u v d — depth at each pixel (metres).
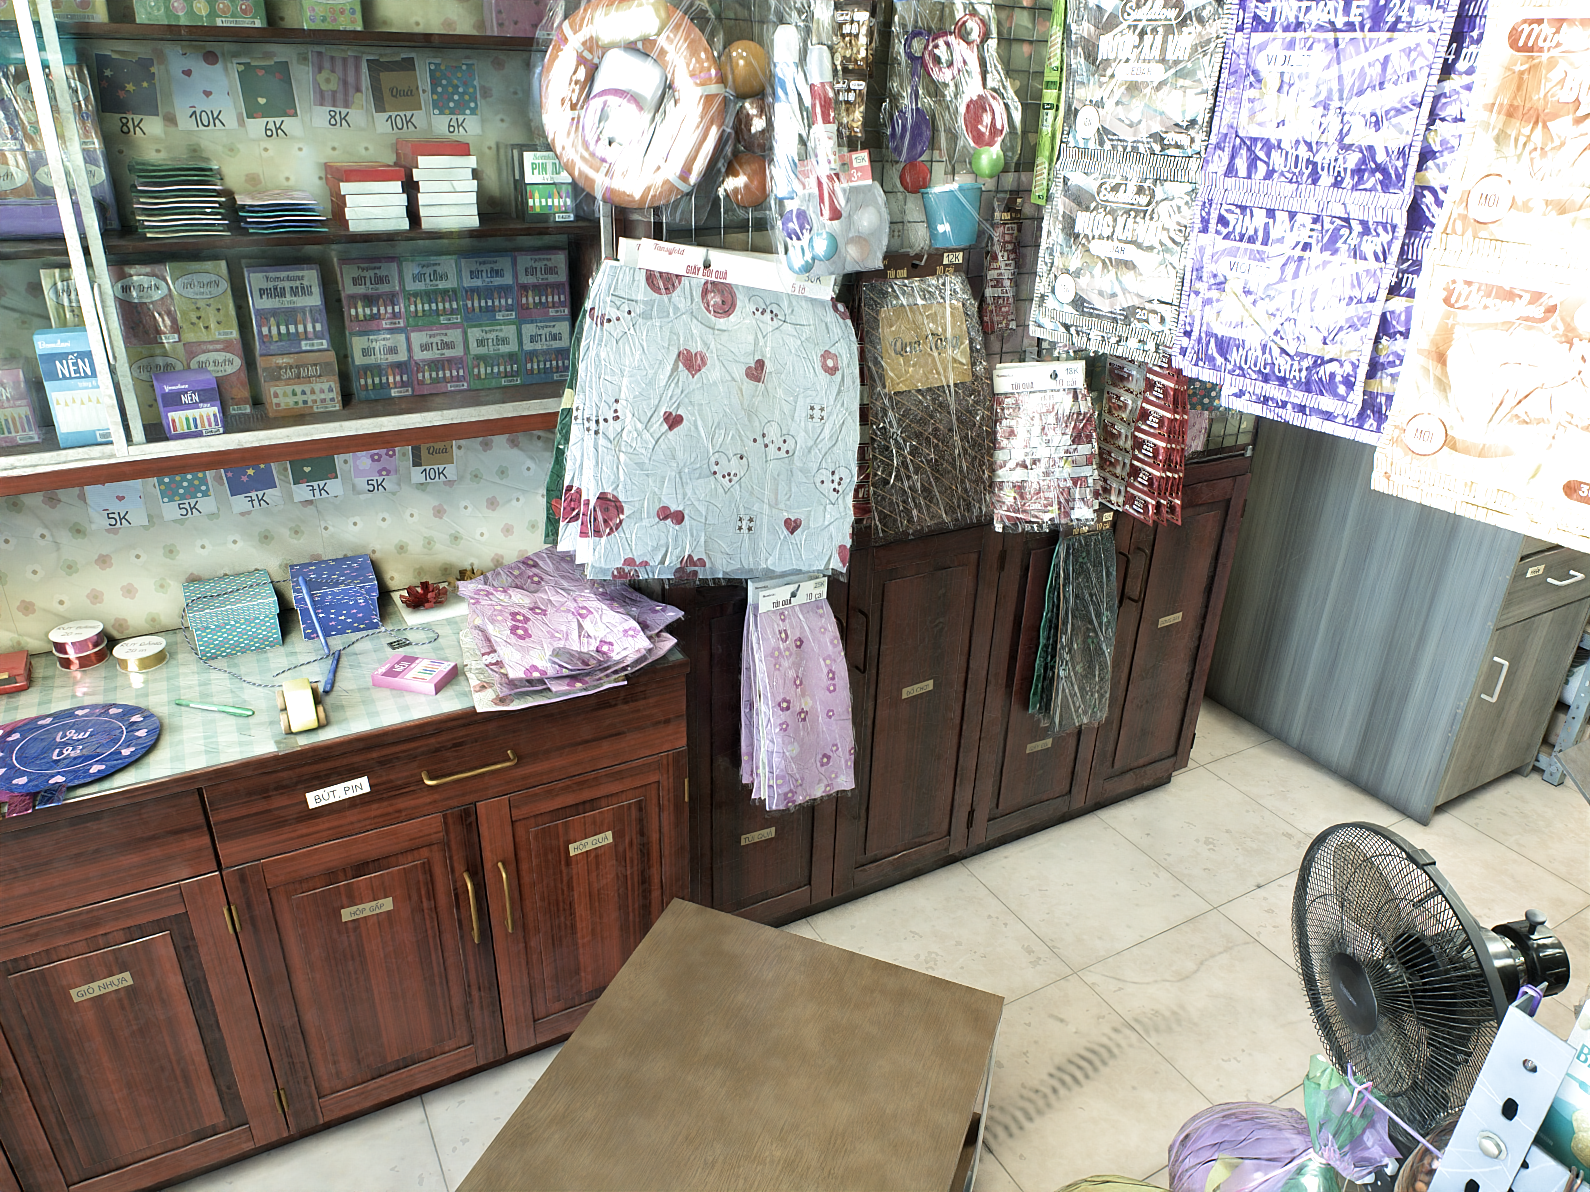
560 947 1.993
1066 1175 1.928
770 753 2.021
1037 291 0.635
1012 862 2.724
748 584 1.998
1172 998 2.322
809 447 1.757
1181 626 2.722
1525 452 0.410
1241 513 2.660
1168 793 3.015
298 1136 1.935
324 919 1.727
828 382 1.762
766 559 1.752
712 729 2.102
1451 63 0.431
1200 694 2.879
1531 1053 0.631
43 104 1.344
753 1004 1.704
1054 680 2.478
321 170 1.740
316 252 1.783
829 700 2.031
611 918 2.027
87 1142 1.669
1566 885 2.691
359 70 1.711
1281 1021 2.268
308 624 1.869
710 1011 1.689
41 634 1.798
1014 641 2.441
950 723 2.434
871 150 1.789
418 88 1.762
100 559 1.799
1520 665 2.812
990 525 2.254
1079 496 2.042
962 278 1.925
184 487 1.821
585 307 1.631
